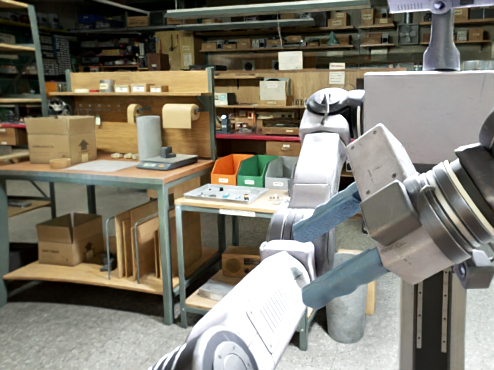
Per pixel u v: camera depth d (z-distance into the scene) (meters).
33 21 2.683
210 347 0.255
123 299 2.475
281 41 6.822
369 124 0.742
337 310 2.010
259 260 2.413
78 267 2.521
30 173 2.333
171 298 2.196
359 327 2.045
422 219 0.261
